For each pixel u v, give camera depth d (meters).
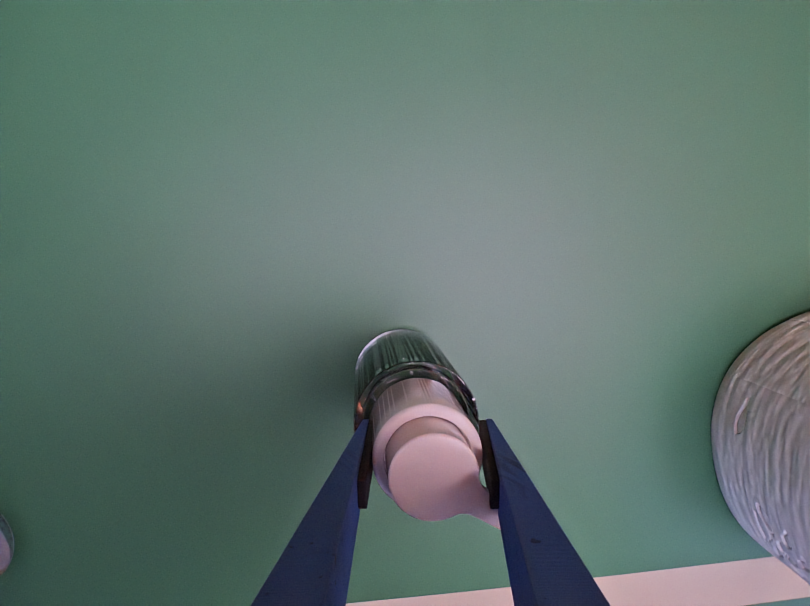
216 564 0.251
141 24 0.227
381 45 0.233
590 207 0.245
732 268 0.251
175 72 0.230
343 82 0.234
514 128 0.240
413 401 0.156
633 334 0.252
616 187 0.245
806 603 0.270
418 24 0.233
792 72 0.244
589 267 0.248
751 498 0.234
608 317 0.250
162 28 0.228
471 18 0.234
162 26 0.228
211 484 0.248
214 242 0.238
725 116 0.244
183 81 0.230
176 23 0.228
